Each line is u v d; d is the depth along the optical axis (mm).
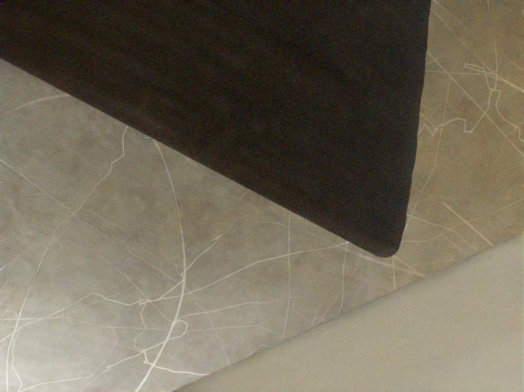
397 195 176
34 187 257
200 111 145
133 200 264
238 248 273
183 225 268
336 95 158
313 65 155
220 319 275
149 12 143
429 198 286
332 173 158
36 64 139
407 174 181
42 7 140
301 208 156
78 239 262
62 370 266
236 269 274
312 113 155
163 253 268
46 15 139
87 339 266
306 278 280
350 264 283
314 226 278
